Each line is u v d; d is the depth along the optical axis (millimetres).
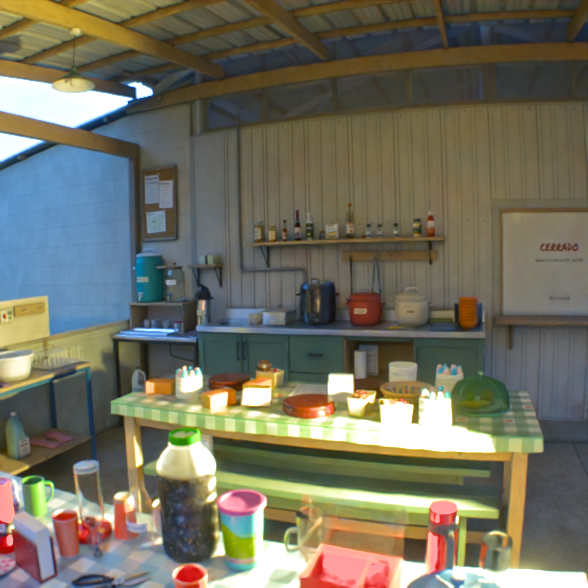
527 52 4120
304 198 5033
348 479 2736
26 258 6500
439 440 2307
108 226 5931
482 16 3947
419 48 7198
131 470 3030
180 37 4250
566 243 4168
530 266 4300
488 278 4451
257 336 4633
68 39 3869
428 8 3892
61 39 3835
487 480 3712
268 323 4765
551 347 4276
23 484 1564
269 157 5137
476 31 7671
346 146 4846
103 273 6002
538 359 4325
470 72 9139
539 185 4232
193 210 5488
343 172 4875
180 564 1357
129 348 5585
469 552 2799
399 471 3018
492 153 4354
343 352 4366
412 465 2865
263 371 3272
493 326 4457
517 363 4398
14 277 6616
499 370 4462
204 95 5298
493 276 4430
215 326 4787
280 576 1301
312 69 4857
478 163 4413
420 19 4139
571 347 4201
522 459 2214
